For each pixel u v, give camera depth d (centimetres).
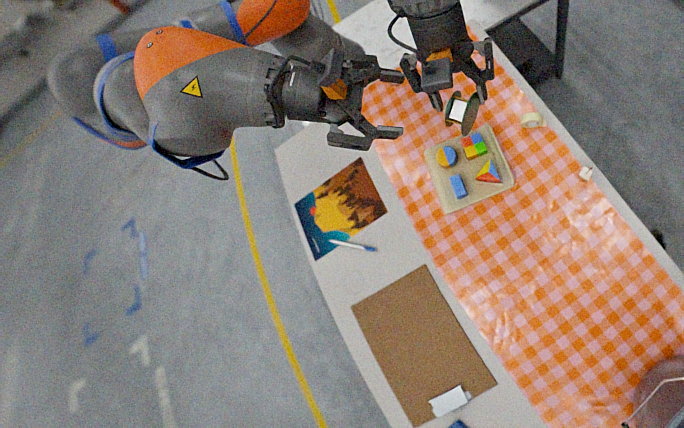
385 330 59.0
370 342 57.7
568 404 50.8
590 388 52.1
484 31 94.0
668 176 148.0
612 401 50.4
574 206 70.3
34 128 193.1
